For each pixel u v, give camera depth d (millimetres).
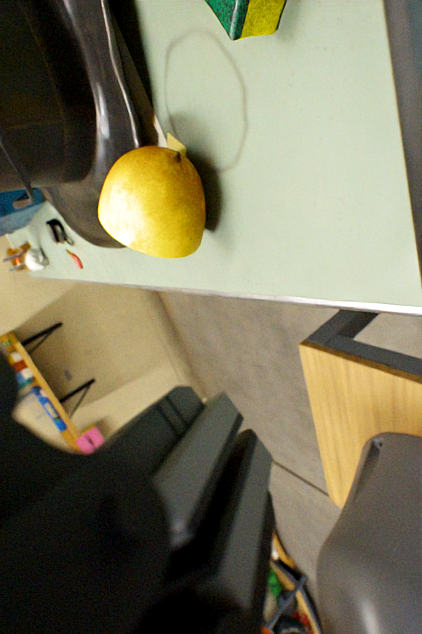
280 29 137
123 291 2230
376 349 498
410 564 370
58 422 1884
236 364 2017
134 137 222
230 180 200
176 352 2511
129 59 213
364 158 138
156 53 194
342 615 377
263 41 145
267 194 185
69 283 2034
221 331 1953
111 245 355
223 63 165
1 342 1851
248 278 234
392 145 128
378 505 428
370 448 516
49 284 1973
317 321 1325
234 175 196
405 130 67
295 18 131
